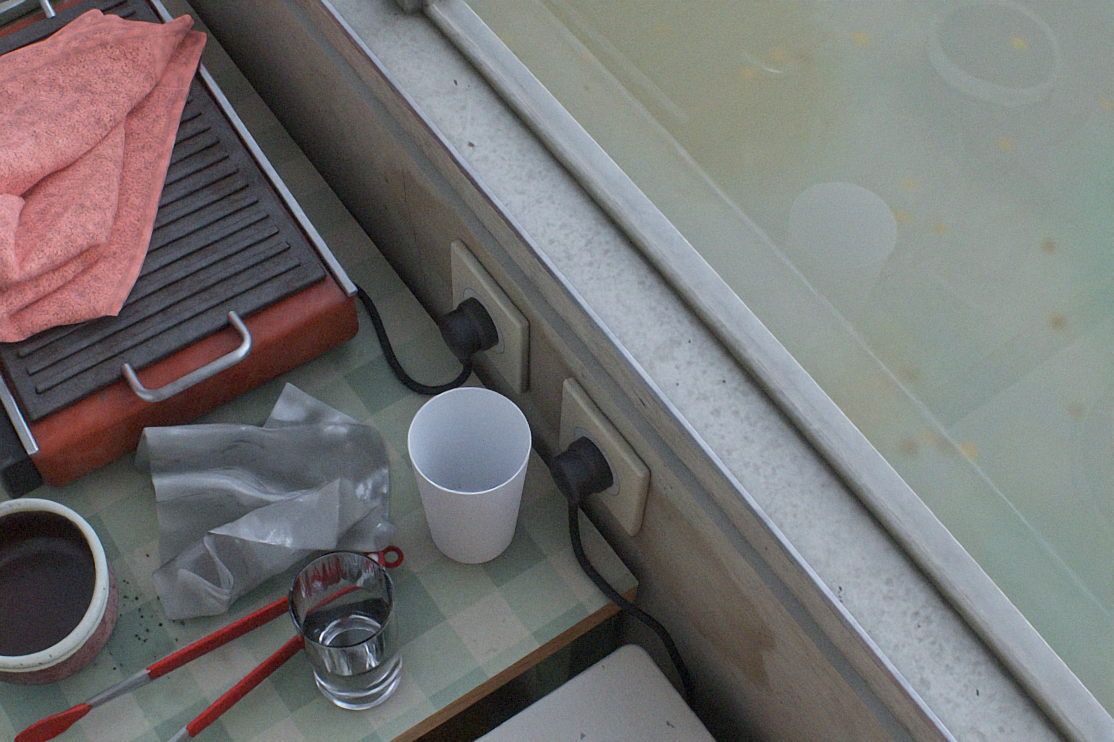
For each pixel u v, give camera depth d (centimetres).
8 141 99.2
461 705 95.0
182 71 109.2
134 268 99.0
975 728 76.0
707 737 93.5
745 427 85.3
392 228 110.4
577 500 93.1
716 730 103.9
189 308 98.2
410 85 98.3
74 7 113.6
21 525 94.7
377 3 102.4
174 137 105.6
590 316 88.0
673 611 99.0
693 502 86.4
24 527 95.0
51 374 95.3
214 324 98.0
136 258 99.6
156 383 96.3
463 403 93.1
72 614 93.7
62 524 94.4
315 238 102.3
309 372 105.9
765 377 86.1
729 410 85.8
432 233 102.9
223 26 123.9
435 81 98.6
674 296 90.0
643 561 99.2
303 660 94.3
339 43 102.4
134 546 97.9
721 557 86.9
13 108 103.8
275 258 101.0
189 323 97.9
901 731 78.9
